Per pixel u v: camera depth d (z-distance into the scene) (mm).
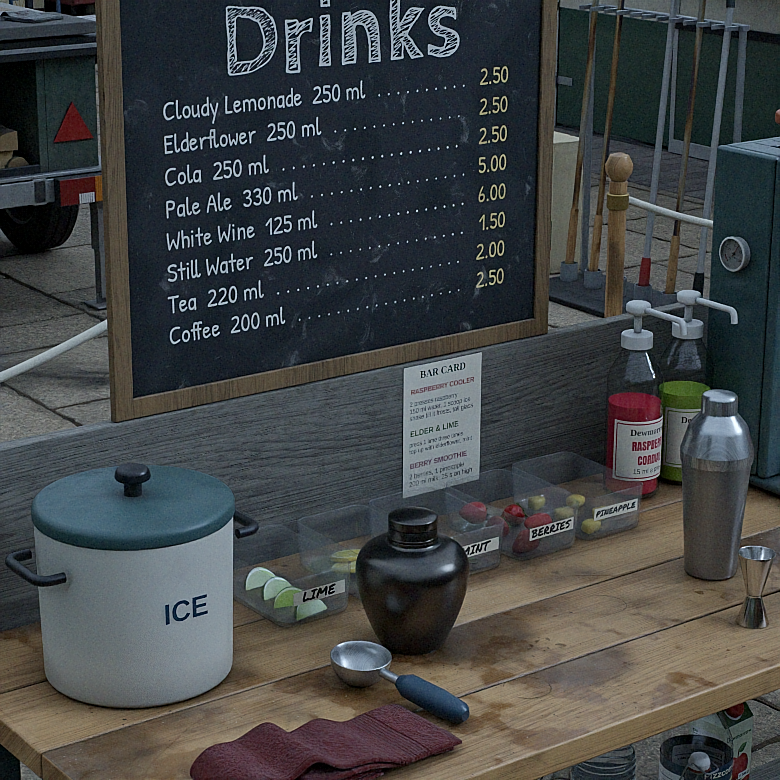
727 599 2441
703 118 9574
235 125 2378
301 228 2471
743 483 2458
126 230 2320
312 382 2535
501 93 2607
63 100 6691
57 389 6096
